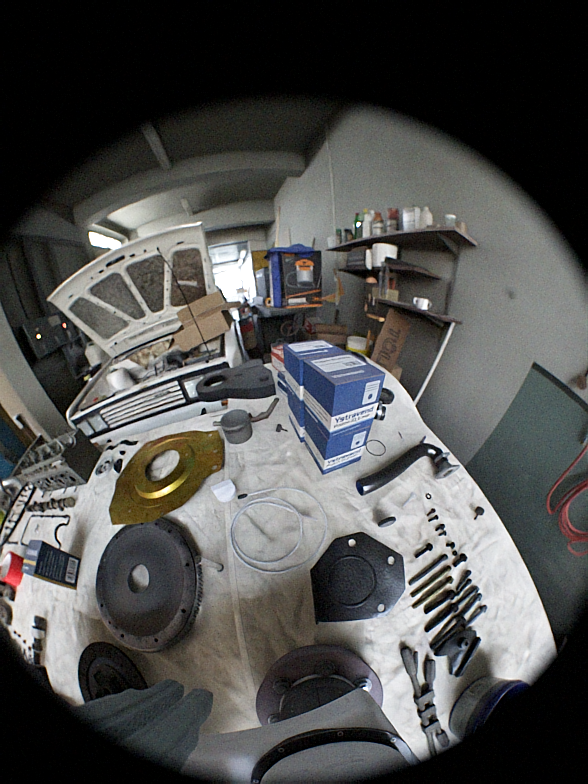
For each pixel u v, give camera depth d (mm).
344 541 296
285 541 310
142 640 155
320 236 1798
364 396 282
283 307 1768
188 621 197
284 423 539
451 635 135
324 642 183
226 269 7729
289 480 404
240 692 124
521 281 280
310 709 63
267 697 103
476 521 263
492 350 652
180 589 235
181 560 270
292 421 512
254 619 215
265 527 331
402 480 371
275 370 804
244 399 651
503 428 706
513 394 593
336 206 1198
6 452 465
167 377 997
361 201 895
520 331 426
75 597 181
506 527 678
